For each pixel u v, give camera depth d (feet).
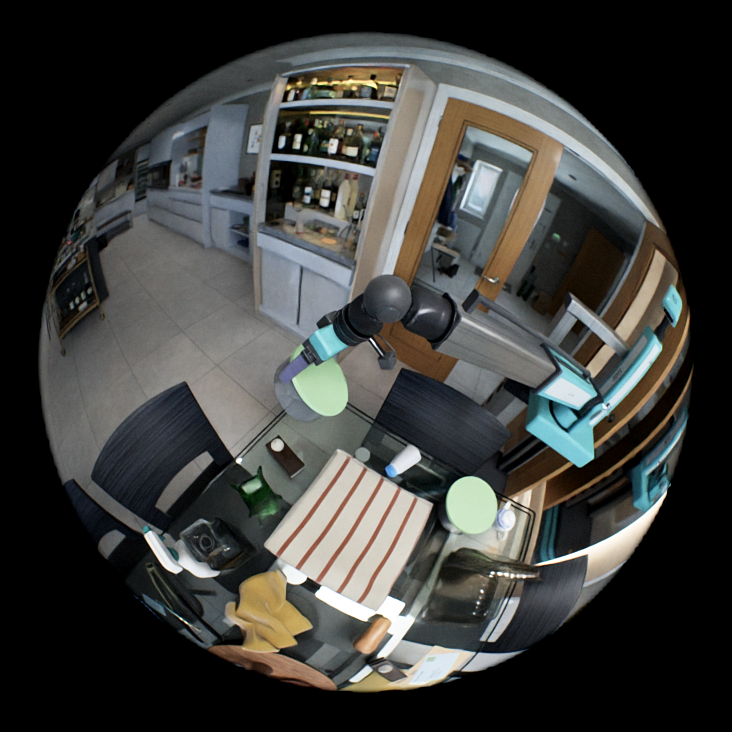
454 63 1.913
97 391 3.948
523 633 1.096
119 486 1.388
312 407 1.691
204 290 7.576
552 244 12.046
